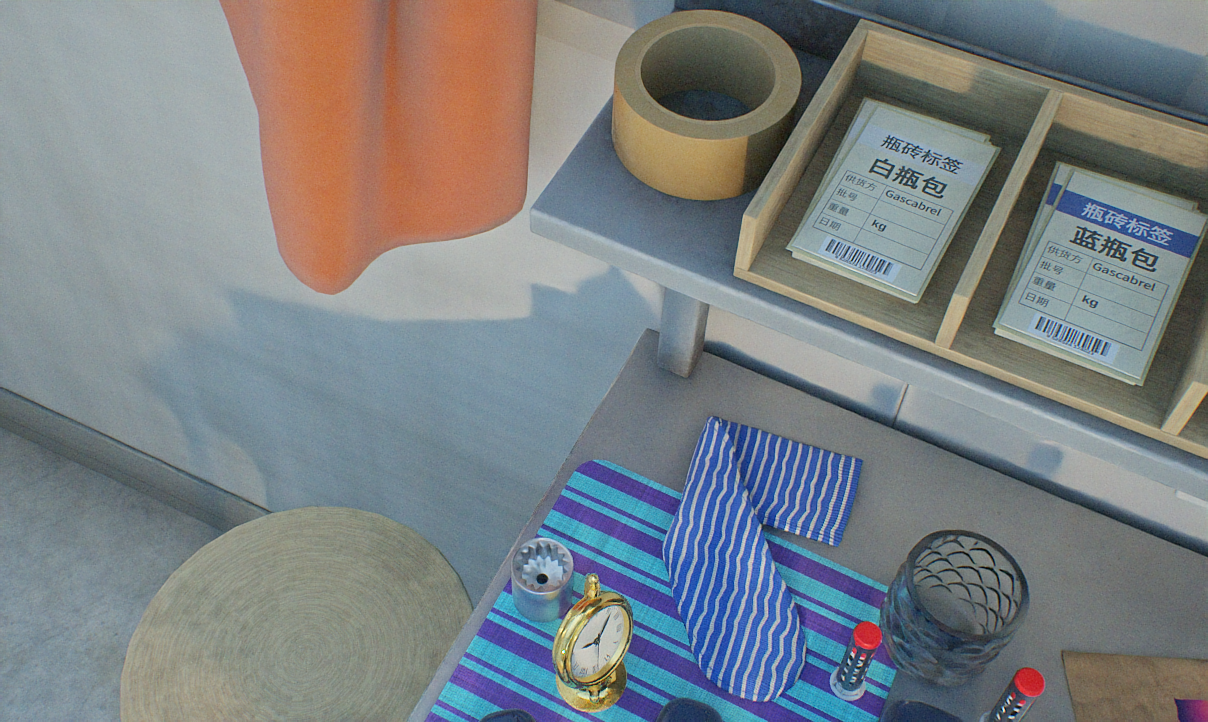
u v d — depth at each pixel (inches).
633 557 40.36
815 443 43.00
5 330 73.39
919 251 28.92
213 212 54.53
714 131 29.51
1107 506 42.42
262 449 69.75
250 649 48.97
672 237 30.20
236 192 52.62
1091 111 30.34
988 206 30.53
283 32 33.01
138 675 48.37
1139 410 27.41
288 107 34.77
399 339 55.13
